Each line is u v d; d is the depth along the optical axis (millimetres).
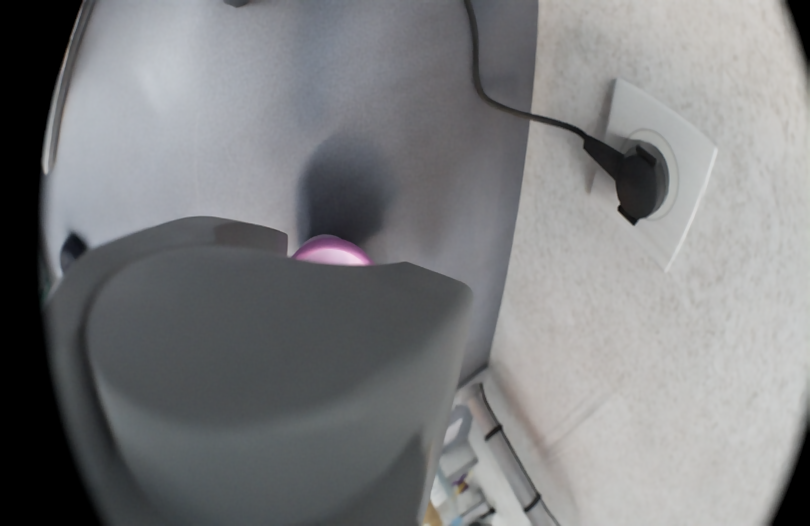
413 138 164
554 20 145
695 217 86
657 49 80
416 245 215
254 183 118
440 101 159
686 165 82
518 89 186
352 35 110
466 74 157
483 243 266
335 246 136
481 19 139
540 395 324
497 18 143
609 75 122
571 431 263
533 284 283
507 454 391
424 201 196
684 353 103
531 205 250
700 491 59
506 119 196
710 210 74
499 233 273
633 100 105
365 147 149
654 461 126
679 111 80
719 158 60
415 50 132
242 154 106
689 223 88
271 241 82
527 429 391
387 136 153
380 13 110
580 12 121
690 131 73
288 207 139
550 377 290
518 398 397
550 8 142
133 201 60
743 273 51
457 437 807
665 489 105
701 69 55
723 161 58
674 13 57
